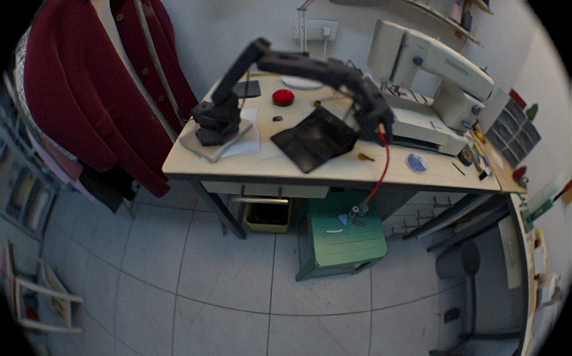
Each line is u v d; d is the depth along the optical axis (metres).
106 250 0.889
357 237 0.575
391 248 0.970
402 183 0.345
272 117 0.456
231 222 0.749
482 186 0.335
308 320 0.769
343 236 0.579
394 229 0.842
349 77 0.207
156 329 0.654
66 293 0.419
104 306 0.630
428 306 0.717
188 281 0.865
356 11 0.407
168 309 0.748
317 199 0.658
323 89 0.550
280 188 0.431
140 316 0.678
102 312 0.594
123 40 0.249
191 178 0.377
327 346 0.674
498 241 0.525
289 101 0.470
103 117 0.254
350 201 0.651
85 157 0.237
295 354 0.655
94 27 0.107
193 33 0.494
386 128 0.279
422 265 0.882
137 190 1.114
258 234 1.044
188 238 1.015
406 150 0.398
